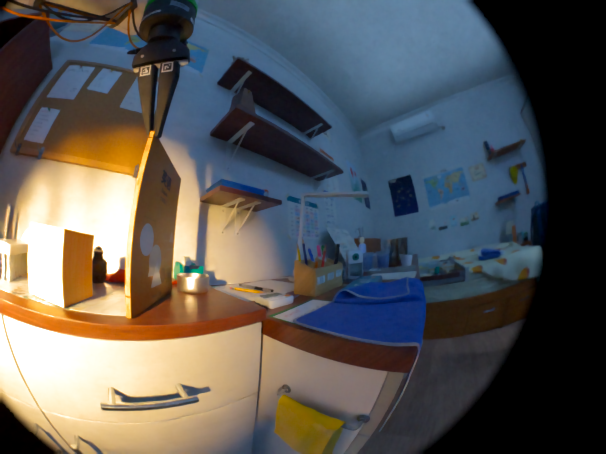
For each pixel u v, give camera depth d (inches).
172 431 3.94
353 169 73.40
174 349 6.54
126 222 18.96
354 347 5.55
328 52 47.72
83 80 16.00
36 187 11.86
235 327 8.59
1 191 7.71
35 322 2.76
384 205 81.09
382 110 70.84
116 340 5.18
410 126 61.53
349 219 57.06
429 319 23.76
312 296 15.64
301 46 47.78
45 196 12.68
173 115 25.55
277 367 9.18
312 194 27.28
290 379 7.95
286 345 9.28
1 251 3.22
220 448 4.36
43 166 12.69
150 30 6.88
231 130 27.55
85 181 16.46
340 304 11.44
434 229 52.88
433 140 53.91
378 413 2.42
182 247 22.58
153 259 9.84
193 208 24.71
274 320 10.37
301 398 6.58
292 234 35.80
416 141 63.80
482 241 25.13
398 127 68.24
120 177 19.41
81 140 16.12
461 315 14.15
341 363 5.93
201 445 4.00
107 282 11.78
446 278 14.74
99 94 17.87
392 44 32.06
